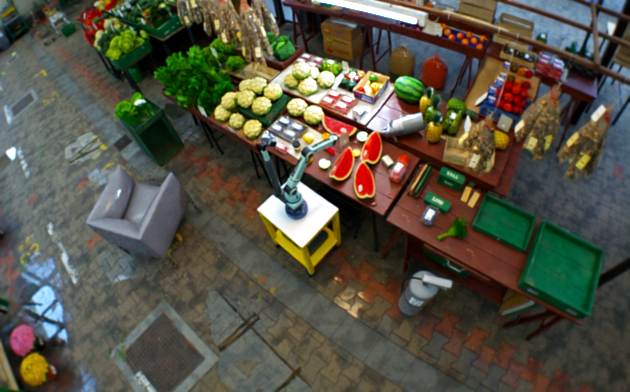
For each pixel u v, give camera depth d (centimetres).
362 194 211.5
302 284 264.5
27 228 352.8
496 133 211.3
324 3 419.2
